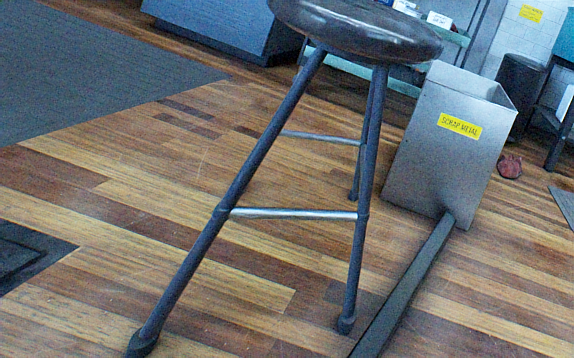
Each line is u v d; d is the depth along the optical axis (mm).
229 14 1148
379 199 744
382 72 464
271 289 464
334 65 1127
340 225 626
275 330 417
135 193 528
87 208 476
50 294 368
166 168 601
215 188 599
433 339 482
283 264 507
